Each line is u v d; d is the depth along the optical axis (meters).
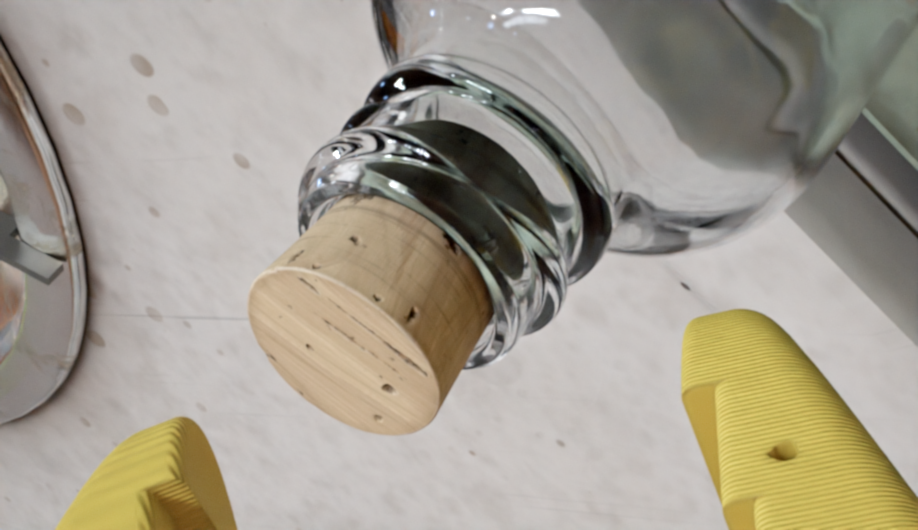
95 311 0.351
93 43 0.295
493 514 0.331
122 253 0.333
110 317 0.350
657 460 0.296
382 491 0.344
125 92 0.300
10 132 0.317
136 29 0.288
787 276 0.245
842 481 0.108
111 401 0.372
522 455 0.314
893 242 0.245
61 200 0.327
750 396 0.115
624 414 0.293
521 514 0.326
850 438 0.111
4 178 0.328
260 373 0.337
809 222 0.240
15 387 0.379
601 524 0.316
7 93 0.311
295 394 0.336
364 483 0.345
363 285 0.130
